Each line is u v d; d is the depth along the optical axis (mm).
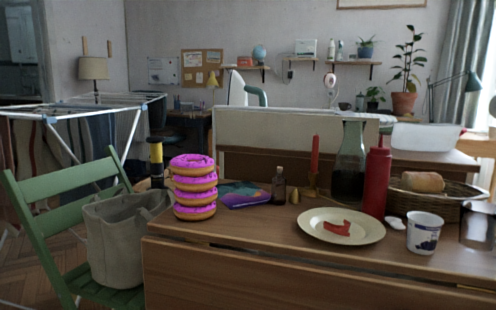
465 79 2623
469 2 2459
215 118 1095
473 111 2623
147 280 749
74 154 1332
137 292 937
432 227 606
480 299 541
